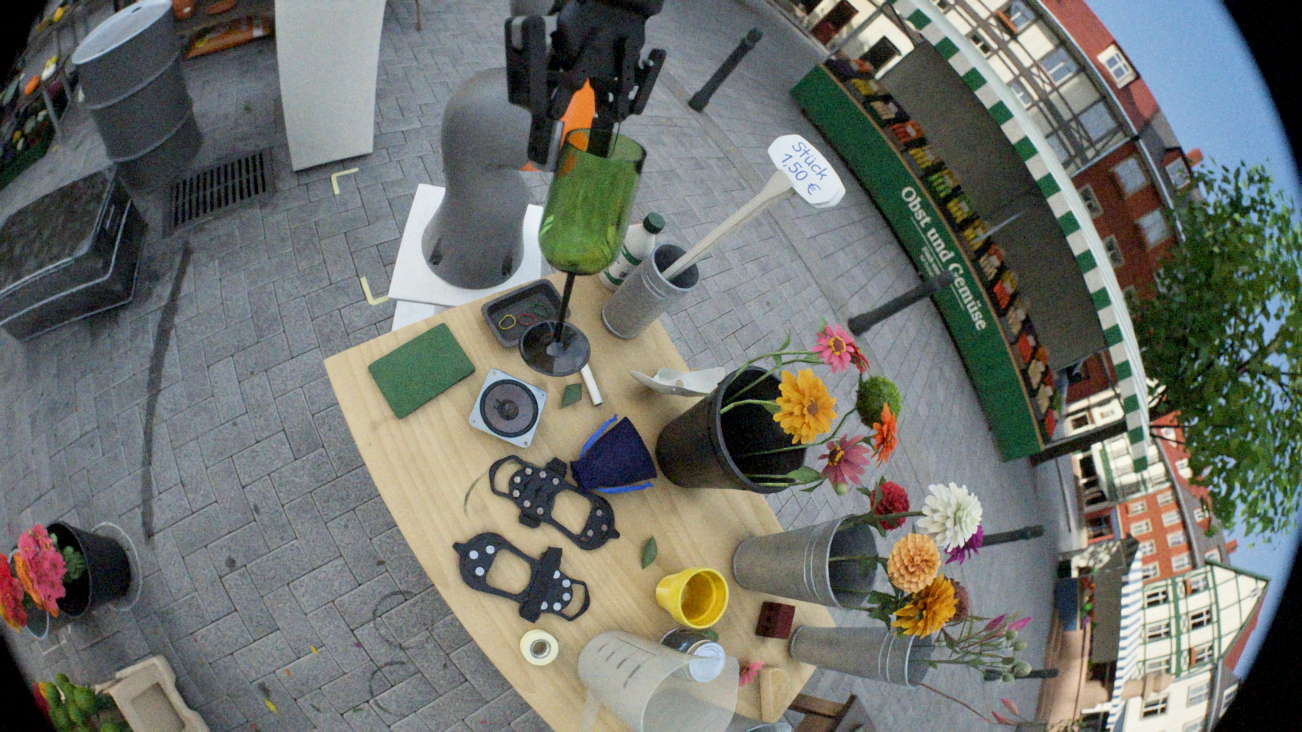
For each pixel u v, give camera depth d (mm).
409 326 587
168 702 323
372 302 1234
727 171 2757
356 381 514
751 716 587
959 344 4315
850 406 2413
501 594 498
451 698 874
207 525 692
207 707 429
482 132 489
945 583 357
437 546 490
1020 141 2333
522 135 507
